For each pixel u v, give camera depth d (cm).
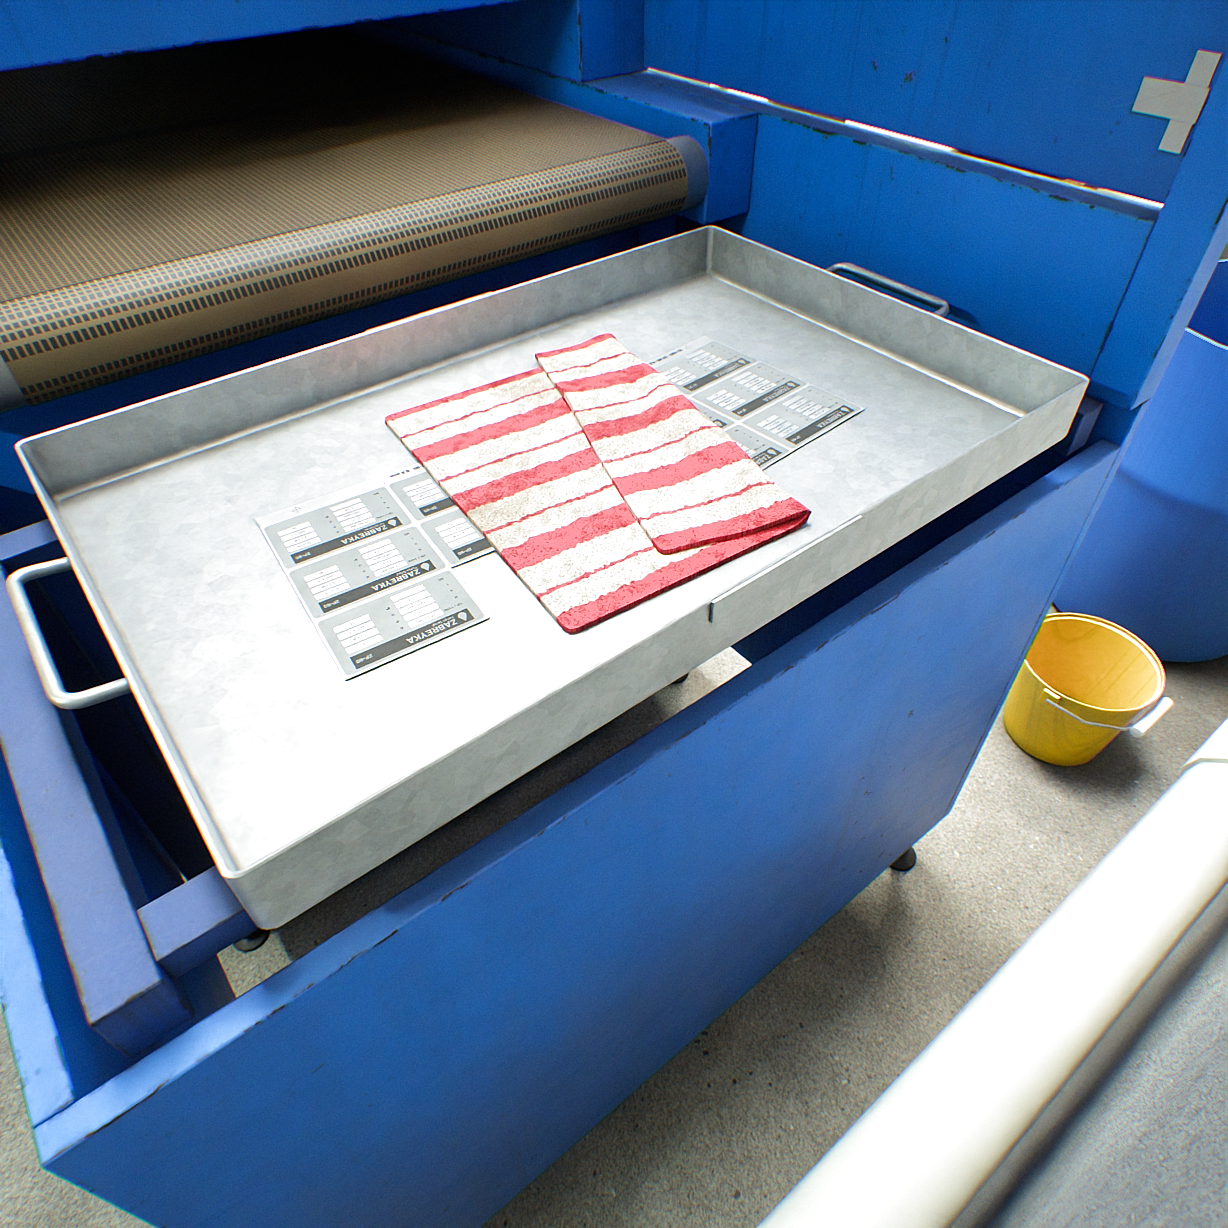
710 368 71.9
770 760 59.6
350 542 55.2
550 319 77.8
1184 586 133.3
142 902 39.8
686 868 60.9
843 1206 49.8
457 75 101.5
